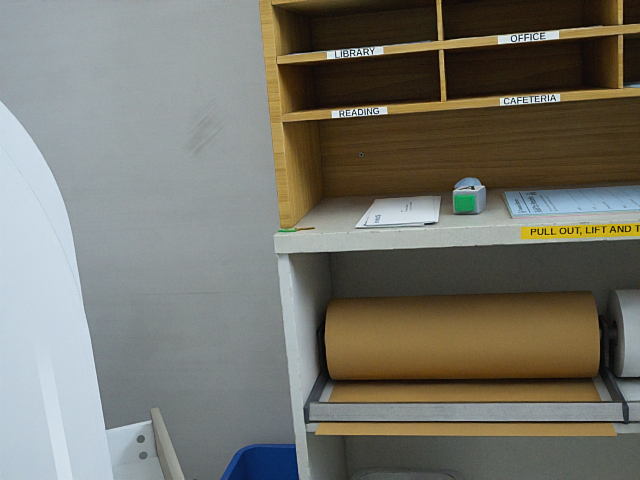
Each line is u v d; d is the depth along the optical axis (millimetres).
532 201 1181
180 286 1566
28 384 654
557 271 1397
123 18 1456
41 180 1173
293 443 1603
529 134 1350
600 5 1124
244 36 1421
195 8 1426
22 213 627
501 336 1211
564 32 1024
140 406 1652
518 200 1201
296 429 1196
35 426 662
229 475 1477
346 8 1240
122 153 1522
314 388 1253
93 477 689
